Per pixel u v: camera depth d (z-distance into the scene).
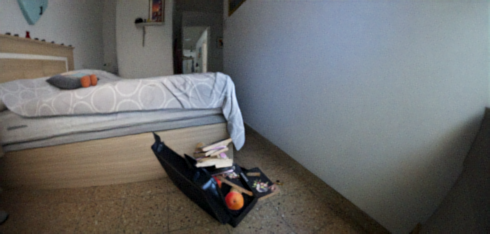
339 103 0.571
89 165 0.586
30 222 0.241
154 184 0.744
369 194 0.444
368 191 0.449
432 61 0.207
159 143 0.453
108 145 0.615
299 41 0.723
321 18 0.554
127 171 0.698
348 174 0.548
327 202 0.622
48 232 0.263
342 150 0.578
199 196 0.380
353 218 0.495
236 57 1.579
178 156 0.406
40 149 0.416
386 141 0.387
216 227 0.528
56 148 0.470
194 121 0.779
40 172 0.429
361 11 0.375
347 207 0.533
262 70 1.131
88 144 0.561
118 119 0.611
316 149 0.729
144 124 0.696
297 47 0.747
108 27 2.029
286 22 0.778
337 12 0.470
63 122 0.473
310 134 0.762
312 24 0.612
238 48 1.495
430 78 0.224
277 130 1.056
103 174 0.637
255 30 1.123
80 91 0.488
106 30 2.032
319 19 0.566
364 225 0.436
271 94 1.068
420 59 0.240
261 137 1.275
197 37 6.640
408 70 0.285
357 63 0.457
